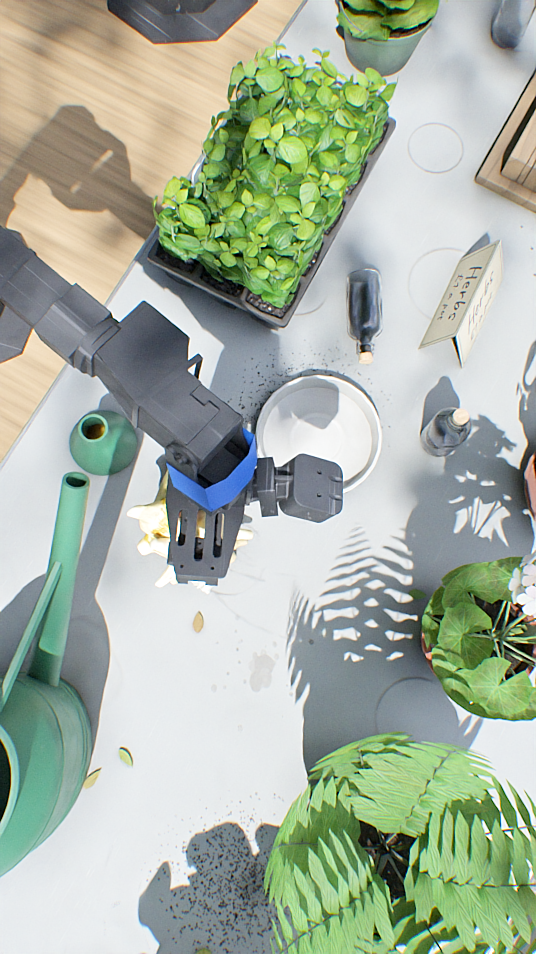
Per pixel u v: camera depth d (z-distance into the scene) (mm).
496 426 907
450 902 614
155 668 847
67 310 583
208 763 829
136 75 1092
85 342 573
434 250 949
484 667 638
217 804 821
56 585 694
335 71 870
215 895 804
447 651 680
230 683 845
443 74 997
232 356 918
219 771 828
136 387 569
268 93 869
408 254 947
